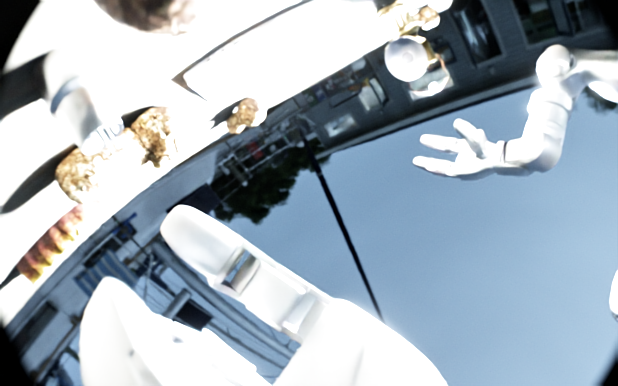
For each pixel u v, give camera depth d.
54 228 0.139
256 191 39.678
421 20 0.373
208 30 0.112
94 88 0.056
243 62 0.182
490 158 0.300
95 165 0.104
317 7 0.153
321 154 9.724
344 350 0.063
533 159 0.213
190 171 2.419
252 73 0.242
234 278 0.096
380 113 7.516
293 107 2.040
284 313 0.083
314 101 7.979
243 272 0.095
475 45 9.585
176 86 0.152
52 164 0.087
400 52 0.299
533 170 0.239
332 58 0.497
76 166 0.095
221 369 0.075
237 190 49.702
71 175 0.092
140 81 0.108
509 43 3.847
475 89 5.247
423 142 0.426
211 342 0.090
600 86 0.125
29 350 0.695
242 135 3.301
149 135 0.138
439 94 5.985
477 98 4.972
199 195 1.954
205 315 3.034
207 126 0.361
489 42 5.690
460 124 0.281
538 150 0.203
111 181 0.121
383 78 6.647
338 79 2.759
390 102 7.088
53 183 0.101
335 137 9.393
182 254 0.077
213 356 0.083
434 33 4.858
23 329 1.516
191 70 0.143
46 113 0.057
